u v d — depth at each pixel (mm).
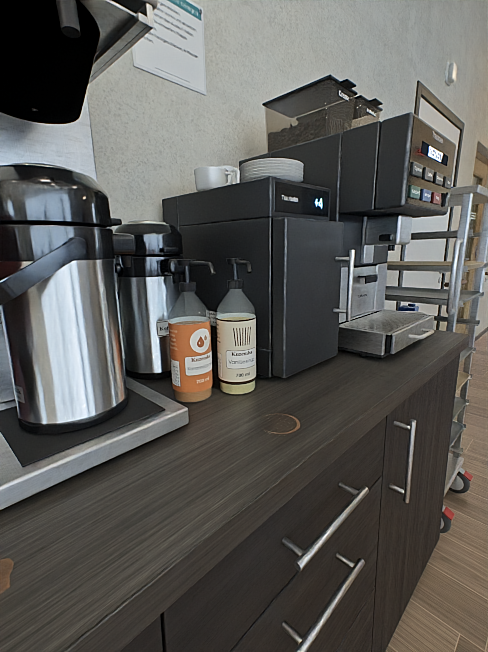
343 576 665
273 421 566
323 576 599
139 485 419
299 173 745
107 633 273
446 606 1158
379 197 784
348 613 709
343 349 914
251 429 542
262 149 1180
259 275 696
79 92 436
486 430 2229
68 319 433
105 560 320
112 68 798
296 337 706
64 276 422
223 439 515
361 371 790
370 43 1578
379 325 923
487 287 4409
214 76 1000
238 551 414
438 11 2054
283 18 1166
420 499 1018
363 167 799
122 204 856
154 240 695
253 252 698
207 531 349
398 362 849
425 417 939
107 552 328
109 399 489
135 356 750
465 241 1180
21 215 394
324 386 707
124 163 846
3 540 346
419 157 771
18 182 387
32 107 433
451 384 1107
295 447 492
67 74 410
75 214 418
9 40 369
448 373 1058
